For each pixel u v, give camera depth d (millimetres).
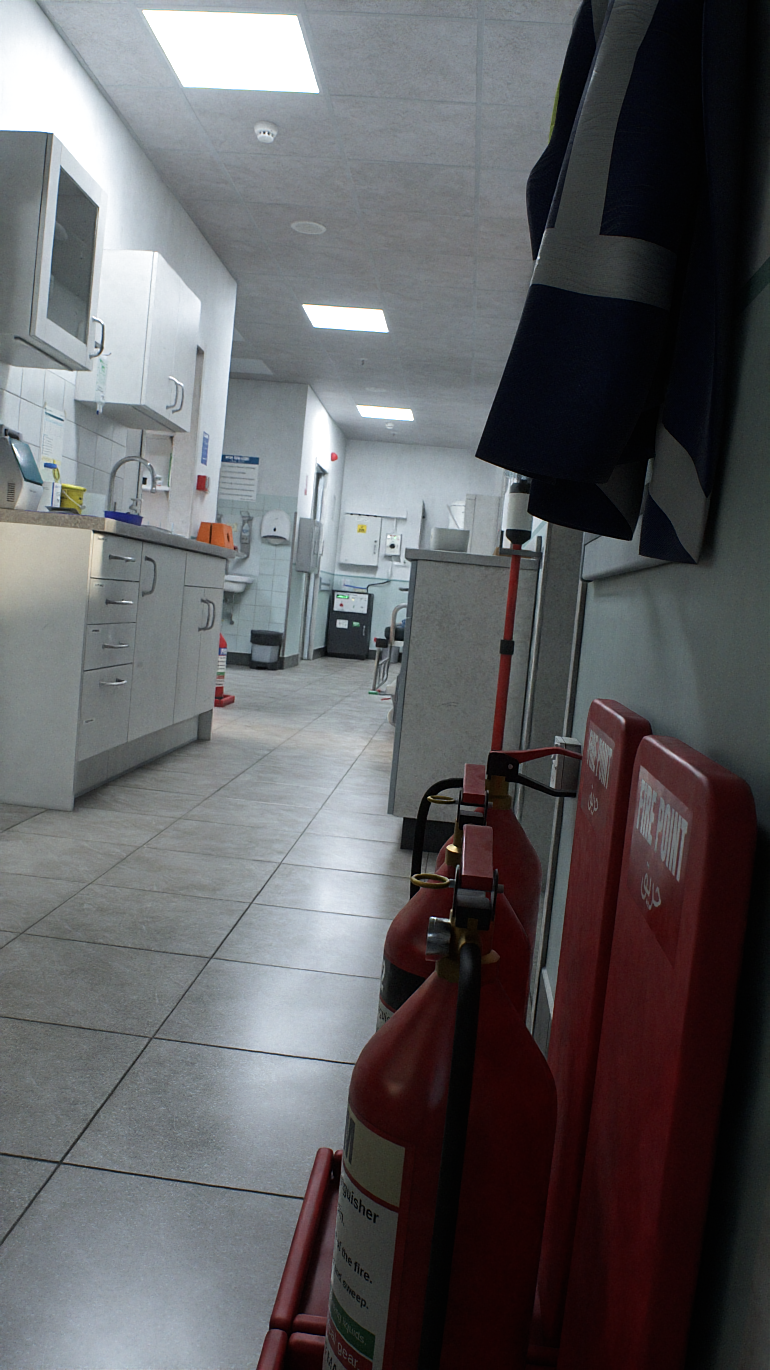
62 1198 1210
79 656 3183
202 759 4423
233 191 5129
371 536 12886
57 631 3183
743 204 864
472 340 7607
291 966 2067
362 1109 756
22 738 3214
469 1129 717
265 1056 1650
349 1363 756
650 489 923
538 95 3870
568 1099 1038
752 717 702
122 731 3645
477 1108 722
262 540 9903
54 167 3124
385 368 8809
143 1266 1102
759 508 734
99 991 1844
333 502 12306
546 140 4244
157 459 6704
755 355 783
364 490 12981
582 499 1059
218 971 2000
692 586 934
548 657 2768
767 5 830
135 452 5085
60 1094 1459
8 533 3176
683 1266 612
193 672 4543
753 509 750
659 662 1056
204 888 2543
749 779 694
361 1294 748
